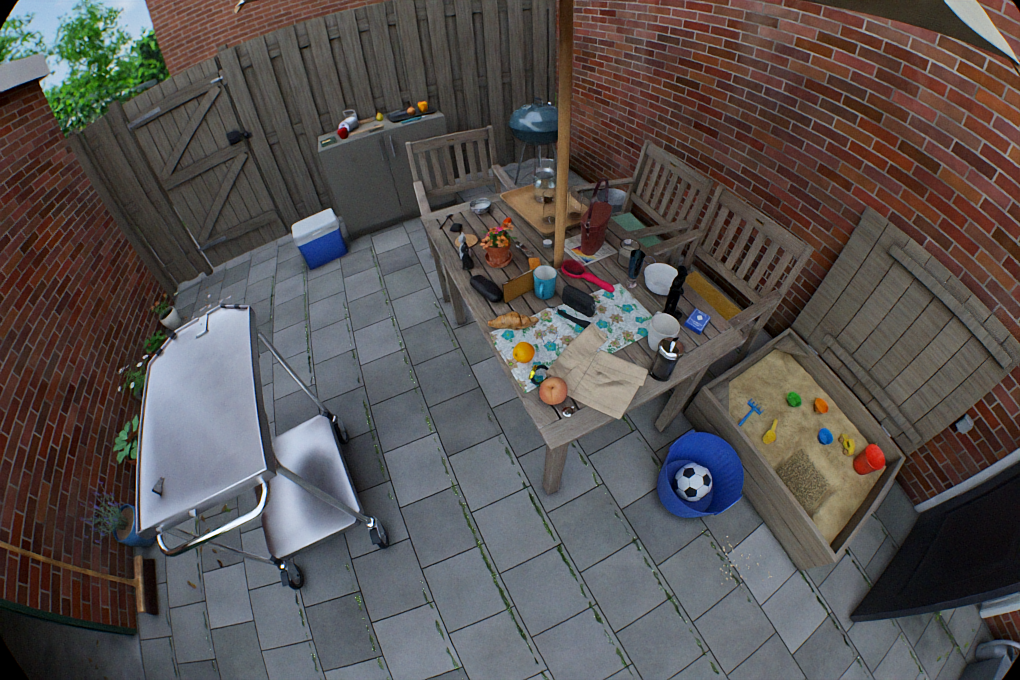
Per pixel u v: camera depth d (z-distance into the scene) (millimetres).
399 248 2774
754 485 1361
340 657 1057
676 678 970
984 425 798
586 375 1071
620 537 1390
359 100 2479
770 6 1114
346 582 1278
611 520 1443
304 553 1348
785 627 1013
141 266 2147
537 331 1188
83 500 1001
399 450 1700
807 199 1485
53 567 632
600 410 993
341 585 1267
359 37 2133
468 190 3334
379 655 1080
